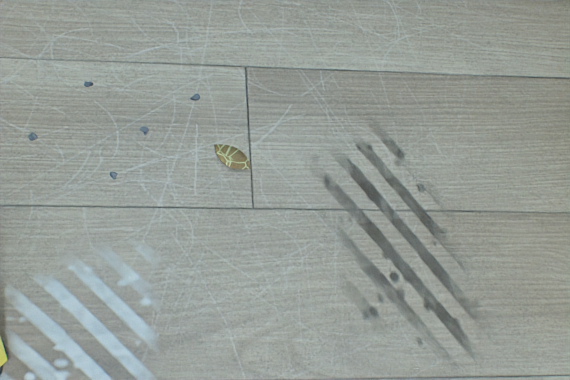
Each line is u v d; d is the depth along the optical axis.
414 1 1.194
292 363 0.920
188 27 1.119
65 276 0.933
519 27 1.197
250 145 1.045
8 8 1.095
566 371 0.958
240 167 1.021
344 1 1.177
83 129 1.024
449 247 1.014
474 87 1.135
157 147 1.026
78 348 0.896
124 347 0.904
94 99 1.046
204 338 0.920
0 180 0.977
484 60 1.160
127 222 0.974
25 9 1.098
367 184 1.041
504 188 1.065
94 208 0.976
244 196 1.010
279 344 0.928
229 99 1.073
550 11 1.220
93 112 1.037
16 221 0.956
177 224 0.981
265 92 1.086
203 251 0.969
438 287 0.987
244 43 1.119
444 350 0.950
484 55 1.164
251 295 0.951
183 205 0.993
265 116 1.068
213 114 1.059
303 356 0.925
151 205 0.988
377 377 0.925
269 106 1.076
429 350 0.948
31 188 0.978
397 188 1.044
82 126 1.026
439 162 1.070
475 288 0.993
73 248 0.950
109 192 0.988
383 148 1.069
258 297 0.951
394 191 1.041
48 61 1.064
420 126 1.093
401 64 1.137
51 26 1.090
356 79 1.115
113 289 0.933
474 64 1.154
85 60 1.073
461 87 1.132
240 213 0.998
